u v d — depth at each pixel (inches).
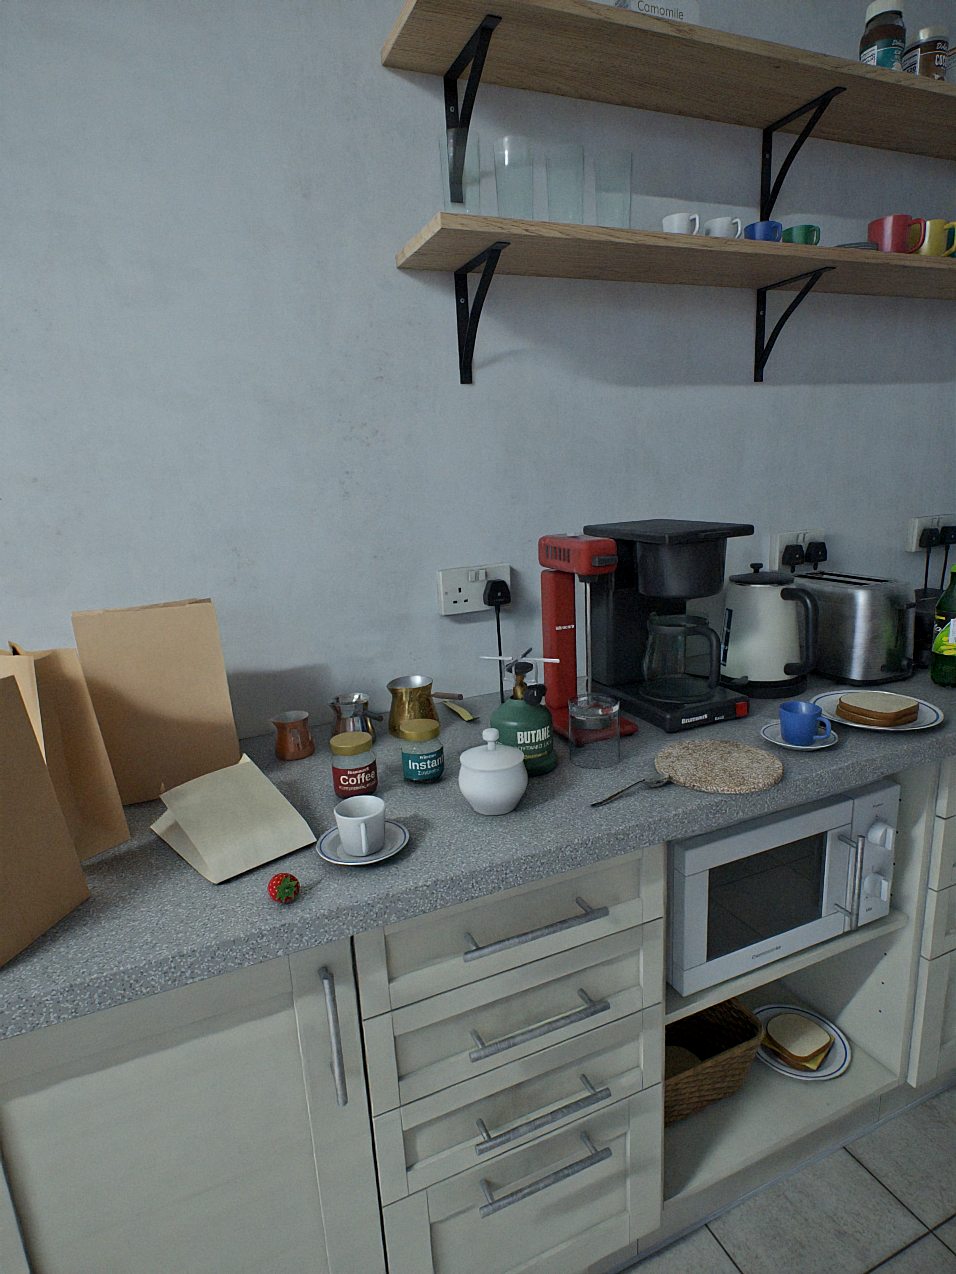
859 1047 57.59
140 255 43.01
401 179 48.00
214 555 47.97
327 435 49.35
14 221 40.34
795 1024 58.41
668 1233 50.08
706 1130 51.21
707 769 40.87
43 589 44.42
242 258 45.19
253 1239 34.16
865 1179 53.90
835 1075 54.25
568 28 43.12
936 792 49.46
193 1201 32.51
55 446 43.20
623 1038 40.96
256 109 43.91
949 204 67.70
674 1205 49.74
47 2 39.06
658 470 60.61
